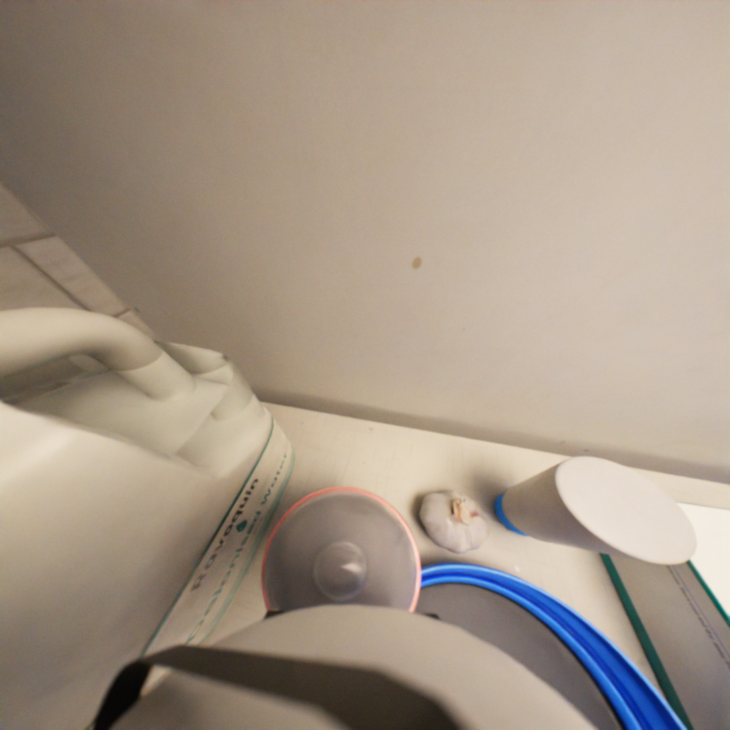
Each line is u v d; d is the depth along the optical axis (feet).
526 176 0.305
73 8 0.266
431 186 0.333
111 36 0.278
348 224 0.398
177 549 0.302
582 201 0.314
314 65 0.265
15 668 0.166
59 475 0.173
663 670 0.476
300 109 0.296
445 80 0.256
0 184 0.456
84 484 0.184
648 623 0.511
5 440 0.165
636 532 0.398
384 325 0.572
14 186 0.465
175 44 0.273
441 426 0.980
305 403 1.069
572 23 0.215
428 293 0.475
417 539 0.653
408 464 0.809
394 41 0.242
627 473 0.475
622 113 0.250
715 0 0.195
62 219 0.506
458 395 0.761
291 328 0.653
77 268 0.591
